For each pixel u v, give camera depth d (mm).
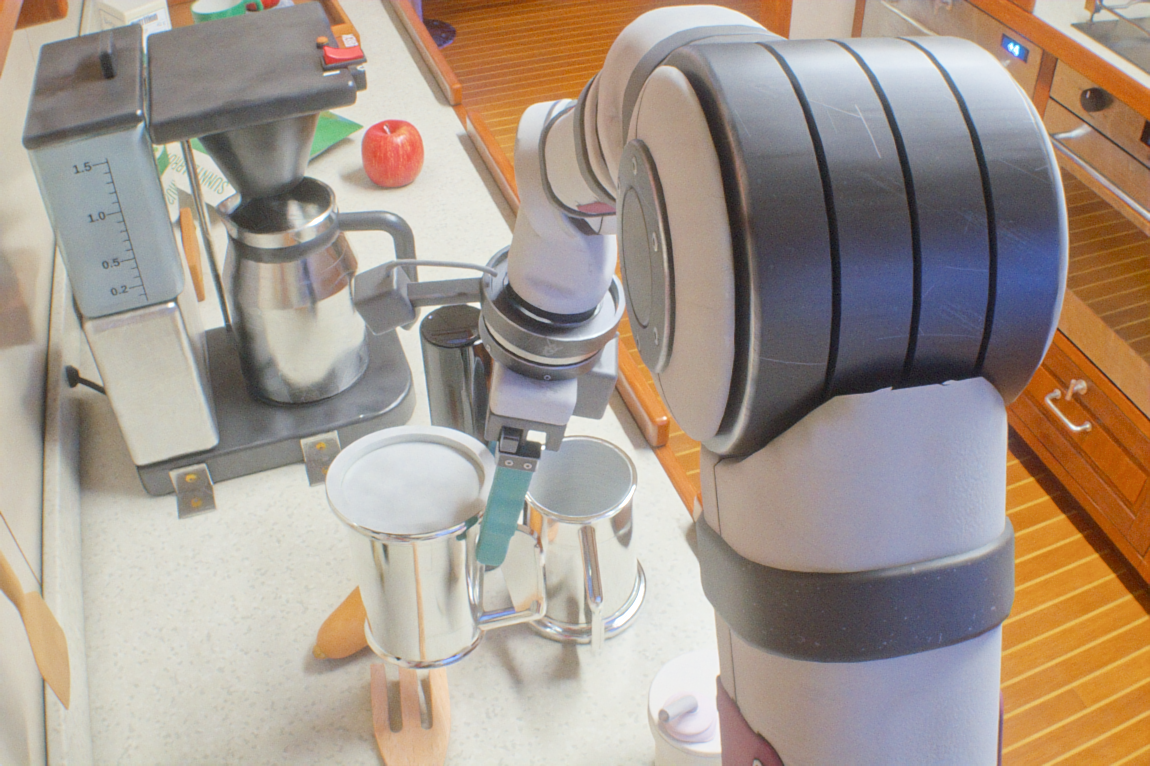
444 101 1417
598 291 490
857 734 172
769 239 152
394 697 734
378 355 964
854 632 167
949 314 160
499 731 715
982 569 169
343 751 699
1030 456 2162
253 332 862
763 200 152
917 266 157
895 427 163
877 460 164
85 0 1621
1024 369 170
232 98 698
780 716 179
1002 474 175
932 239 156
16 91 995
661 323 173
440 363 685
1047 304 163
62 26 1363
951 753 174
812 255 154
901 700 171
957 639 169
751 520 177
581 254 469
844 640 168
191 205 1226
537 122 442
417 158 1230
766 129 155
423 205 1218
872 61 167
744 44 174
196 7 1471
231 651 759
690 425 182
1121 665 1764
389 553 600
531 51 3654
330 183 1258
